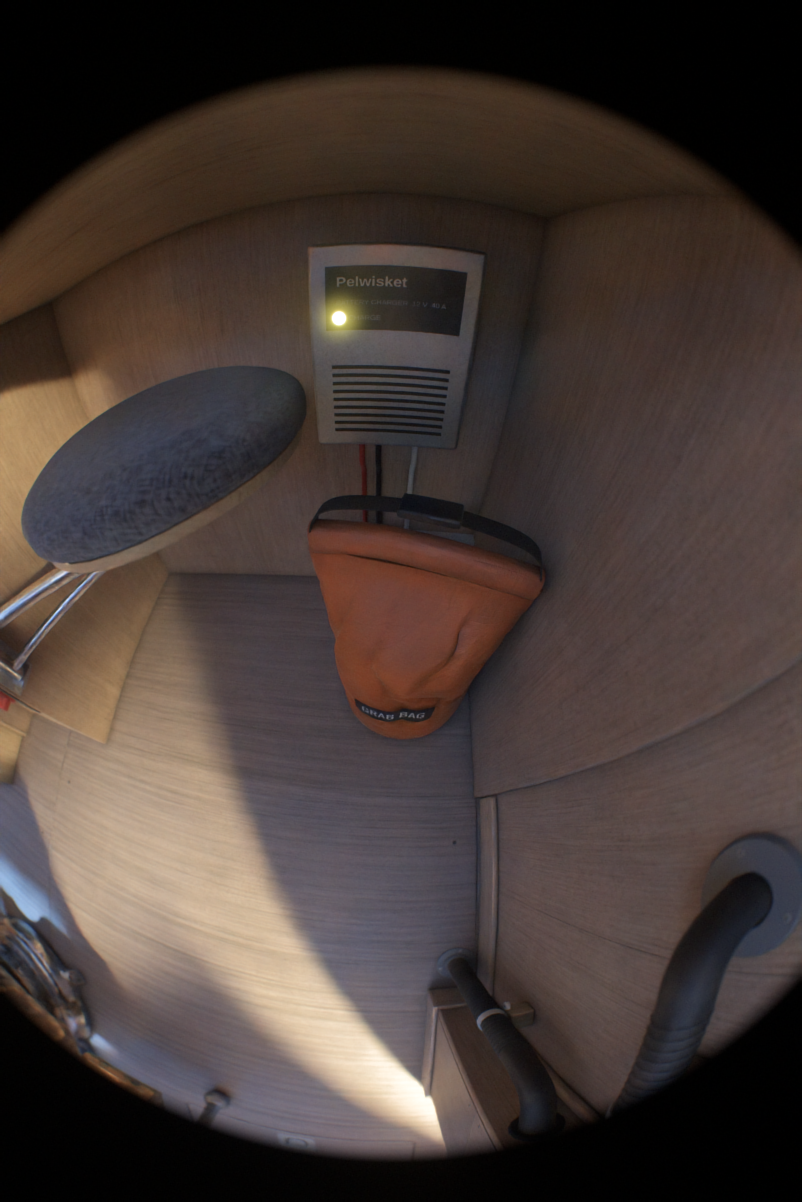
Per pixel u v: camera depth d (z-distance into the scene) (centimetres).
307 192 14.9
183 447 16.7
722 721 11.5
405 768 54.3
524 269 24.4
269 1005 25.6
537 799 32.7
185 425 17.6
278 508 60.5
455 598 35.3
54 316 18.0
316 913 38.5
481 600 35.0
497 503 49.7
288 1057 17.6
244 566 74.7
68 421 32.7
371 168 10.4
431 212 19.1
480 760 50.7
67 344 23.8
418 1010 27.4
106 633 52.8
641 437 16.4
